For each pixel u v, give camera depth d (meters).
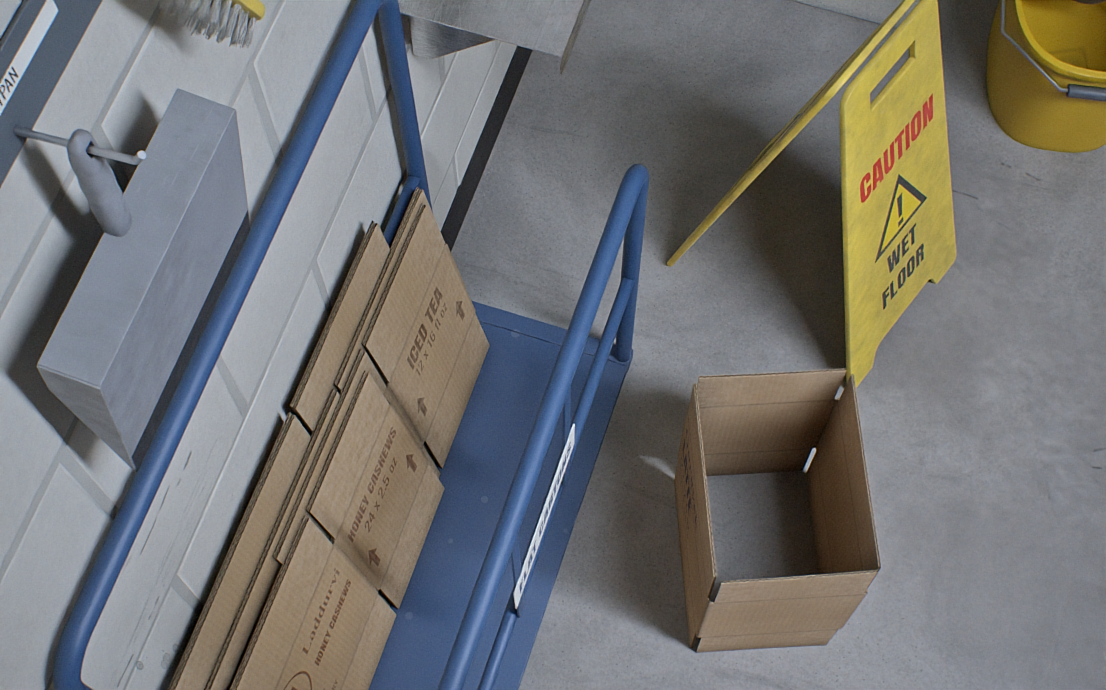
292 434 1.804
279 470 1.794
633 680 2.184
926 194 2.208
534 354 2.356
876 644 2.201
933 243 2.325
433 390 2.172
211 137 1.161
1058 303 2.413
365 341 1.921
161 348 1.212
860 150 1.956
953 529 2.268
